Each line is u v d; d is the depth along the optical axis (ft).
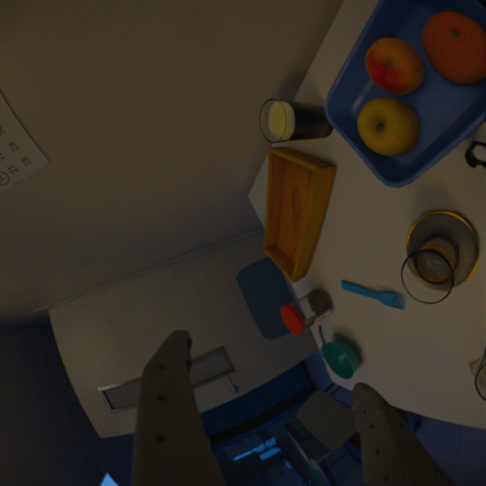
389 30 0.268
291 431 2.632
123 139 0.896
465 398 0.337
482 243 0.343
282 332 2.717
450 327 0.508
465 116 0.250
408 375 0.755
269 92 0.986
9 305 1.684
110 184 1.168
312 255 1.429
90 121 0.669
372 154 0.638
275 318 2.816
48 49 0.231
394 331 0.860
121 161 1.040
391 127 0.431
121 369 2.829
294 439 2.730
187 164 1.392
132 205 1.534
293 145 1.201
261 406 6.449
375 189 0.781
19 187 0.662
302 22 0.513
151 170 1.266
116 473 2.503
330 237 1.212
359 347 1.186
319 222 1.189
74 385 2.396
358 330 1.169
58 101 0.463
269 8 0.427
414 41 0.240
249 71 0.792
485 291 0.339
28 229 0.975
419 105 0.398
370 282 0.986
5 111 0.290
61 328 2.727
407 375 0.763
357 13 0.327
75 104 0.535
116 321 3.121
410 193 0.612
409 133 0.411
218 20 0.456
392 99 0.396
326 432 1.940
